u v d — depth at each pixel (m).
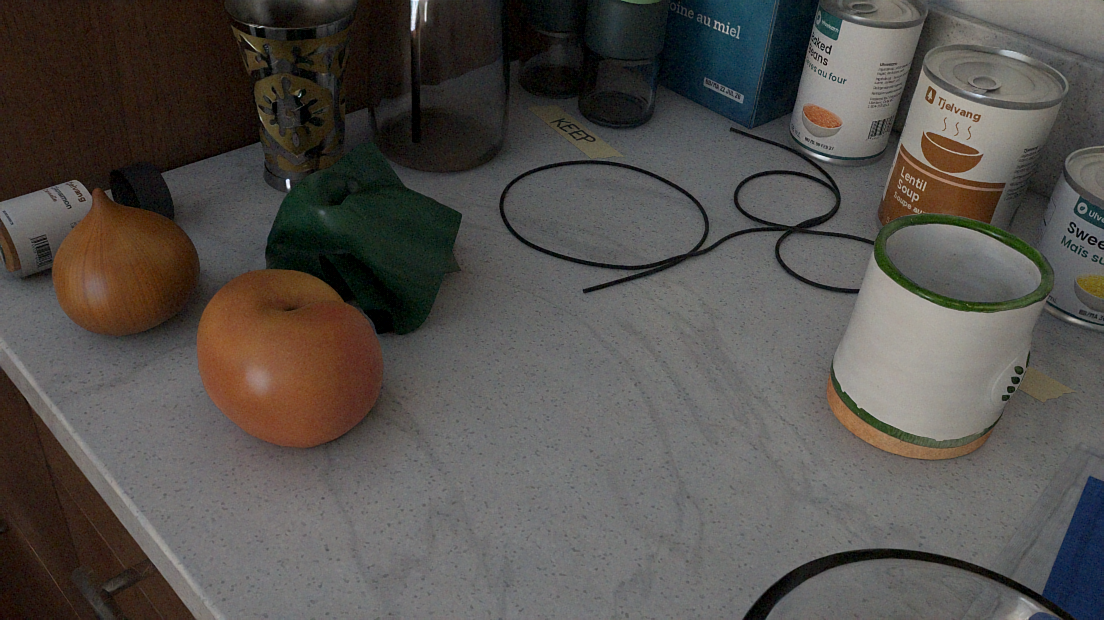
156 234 0.530
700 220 0.690
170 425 0.505
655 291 0.622
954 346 0.479
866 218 0.707
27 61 0.600
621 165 0.739
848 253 0.670
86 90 0.633
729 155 0.766
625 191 0.714
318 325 0.457
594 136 0.775
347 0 0.652
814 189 0.734
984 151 0.618
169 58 0.661
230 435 0.502
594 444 0.514
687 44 0.816
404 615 0.427
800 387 0.560
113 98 0.648
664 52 0.838
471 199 0.692
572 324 0.590
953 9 0.761
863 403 0.518
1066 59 0.700
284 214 0.568
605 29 0.740
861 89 0.727
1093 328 0.618
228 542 0.451
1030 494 0.507
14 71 0.598
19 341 0.546
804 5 0.764
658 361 0.569
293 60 0.617
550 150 0.753
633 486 0.493
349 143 0.741
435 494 0.481
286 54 0.613
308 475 0.485
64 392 0.518
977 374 0.490
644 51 0.748
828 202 0.721
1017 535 0.483
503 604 0.434
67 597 0.946
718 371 0.566
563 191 0.708
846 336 0.530
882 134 0.757
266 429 0.464
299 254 0.591
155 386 0.526
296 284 0.486
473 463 0.498
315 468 0.489
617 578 0.449
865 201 0.725
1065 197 0.606
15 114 0.610
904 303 0.480
